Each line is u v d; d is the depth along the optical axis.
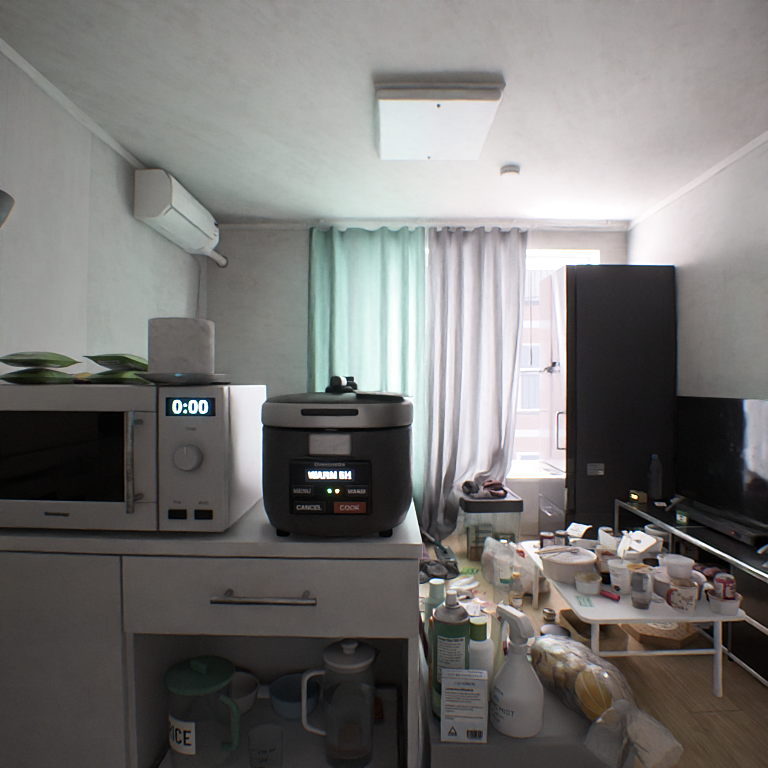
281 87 2.092
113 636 0.876
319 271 3.861
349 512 0.836
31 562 0.877
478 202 3.454
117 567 0.876
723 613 1.774
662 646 2.197
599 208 3.537
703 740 1.588
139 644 0.918
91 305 2.384
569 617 2.374
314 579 0.873
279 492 0.869
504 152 2.692
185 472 0.875
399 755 0.994
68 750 0.876
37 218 1.989
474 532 3.346
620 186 3.130
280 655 1.219
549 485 3.532
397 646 1.216
